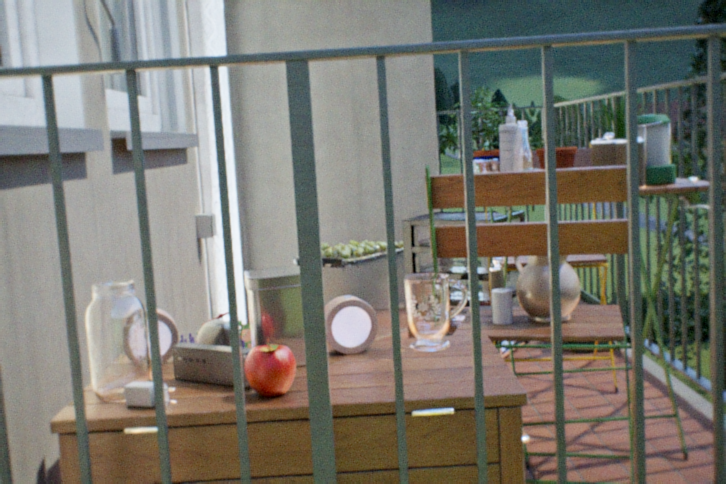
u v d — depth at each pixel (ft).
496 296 6.381
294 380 4.621
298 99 3.736
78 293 5.931
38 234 5.256
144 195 3.807
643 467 3.967
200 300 10.402
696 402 9.012
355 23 14.298
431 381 4.447
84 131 5.853
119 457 4.219
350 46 14.339
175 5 9.974
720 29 3.703
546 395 9.500
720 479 3.977
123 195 7.231
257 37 14.310
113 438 4.208
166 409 4.242
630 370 10.273
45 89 3.752
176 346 4.724
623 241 5.593
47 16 6.199
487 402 4.175
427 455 4.231
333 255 12.232
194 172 10.516
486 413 4.210
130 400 4.321
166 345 5.133
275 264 14.741
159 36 10.009
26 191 5.106
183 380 4.738
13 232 4.877
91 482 3.972
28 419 4.934
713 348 3.924
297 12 14.270
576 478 7.215
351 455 4.228
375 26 14.306
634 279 3.868
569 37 3.701
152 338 3.880
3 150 4.480
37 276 5.198
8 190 4.843
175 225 9.228
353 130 14.496
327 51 3.698
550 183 3.817
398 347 3.894
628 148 3.814
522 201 5.663
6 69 3.696
